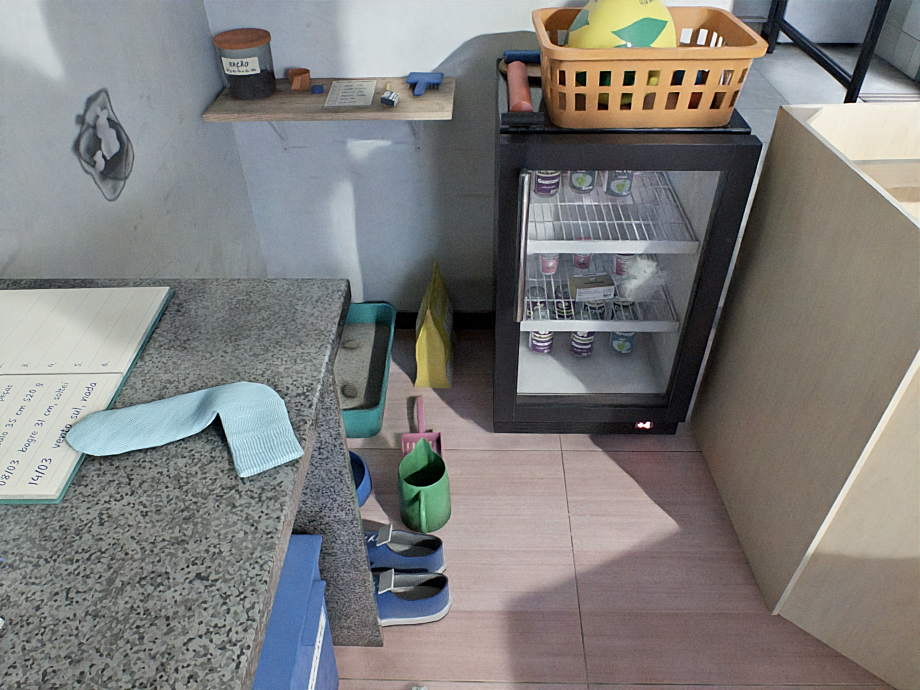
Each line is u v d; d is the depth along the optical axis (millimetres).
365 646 1362
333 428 942
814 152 1163
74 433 585
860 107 1268
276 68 1648
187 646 456
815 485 1208
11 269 920
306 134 1756
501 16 1559
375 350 2000
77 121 1069
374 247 1975
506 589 1458
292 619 958
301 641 936
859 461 1079
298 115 1480
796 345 1255
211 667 444
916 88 3822
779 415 1331
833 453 1147
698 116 1245
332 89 1574
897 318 968
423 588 1432
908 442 1017
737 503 1543
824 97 3715
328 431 946
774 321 1335
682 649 1348
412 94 1556
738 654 1337
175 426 604
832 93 3763
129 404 638
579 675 1312
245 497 552
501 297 1441
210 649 454
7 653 452
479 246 1964
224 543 519
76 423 607
